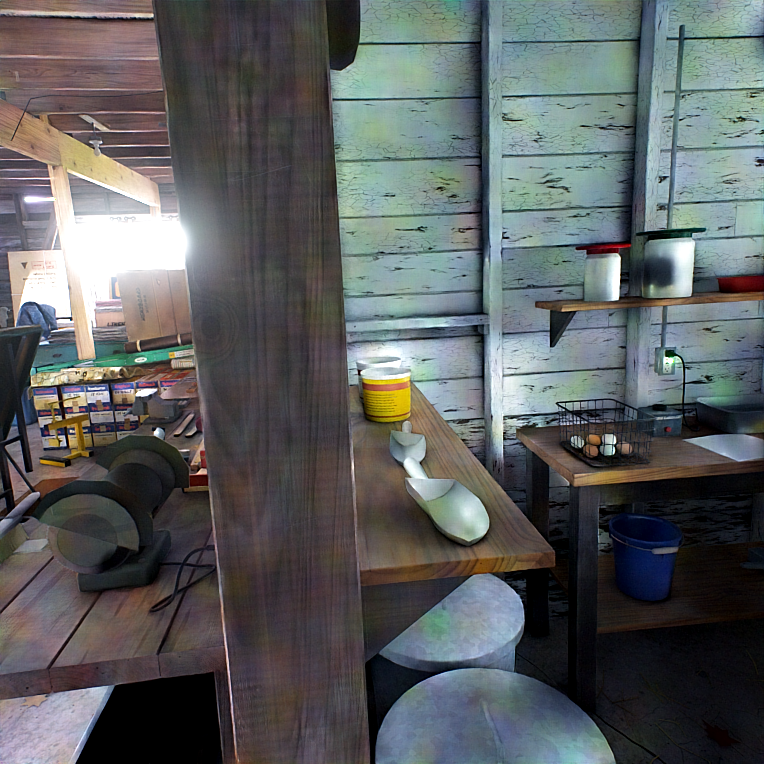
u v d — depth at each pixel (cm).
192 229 57.1
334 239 58.8
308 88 55.9
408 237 219.3
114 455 131.7
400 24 205.4
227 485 62.3
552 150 219.3
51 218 922.5
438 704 119.7
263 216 57.6
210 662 95.7
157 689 164.1
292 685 67.6
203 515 147.8
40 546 103.6
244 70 55.0
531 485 221.9
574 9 211.1
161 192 942.3
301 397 61.4
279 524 63.8
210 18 53.9
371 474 109.2
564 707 119.2
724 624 237.9
